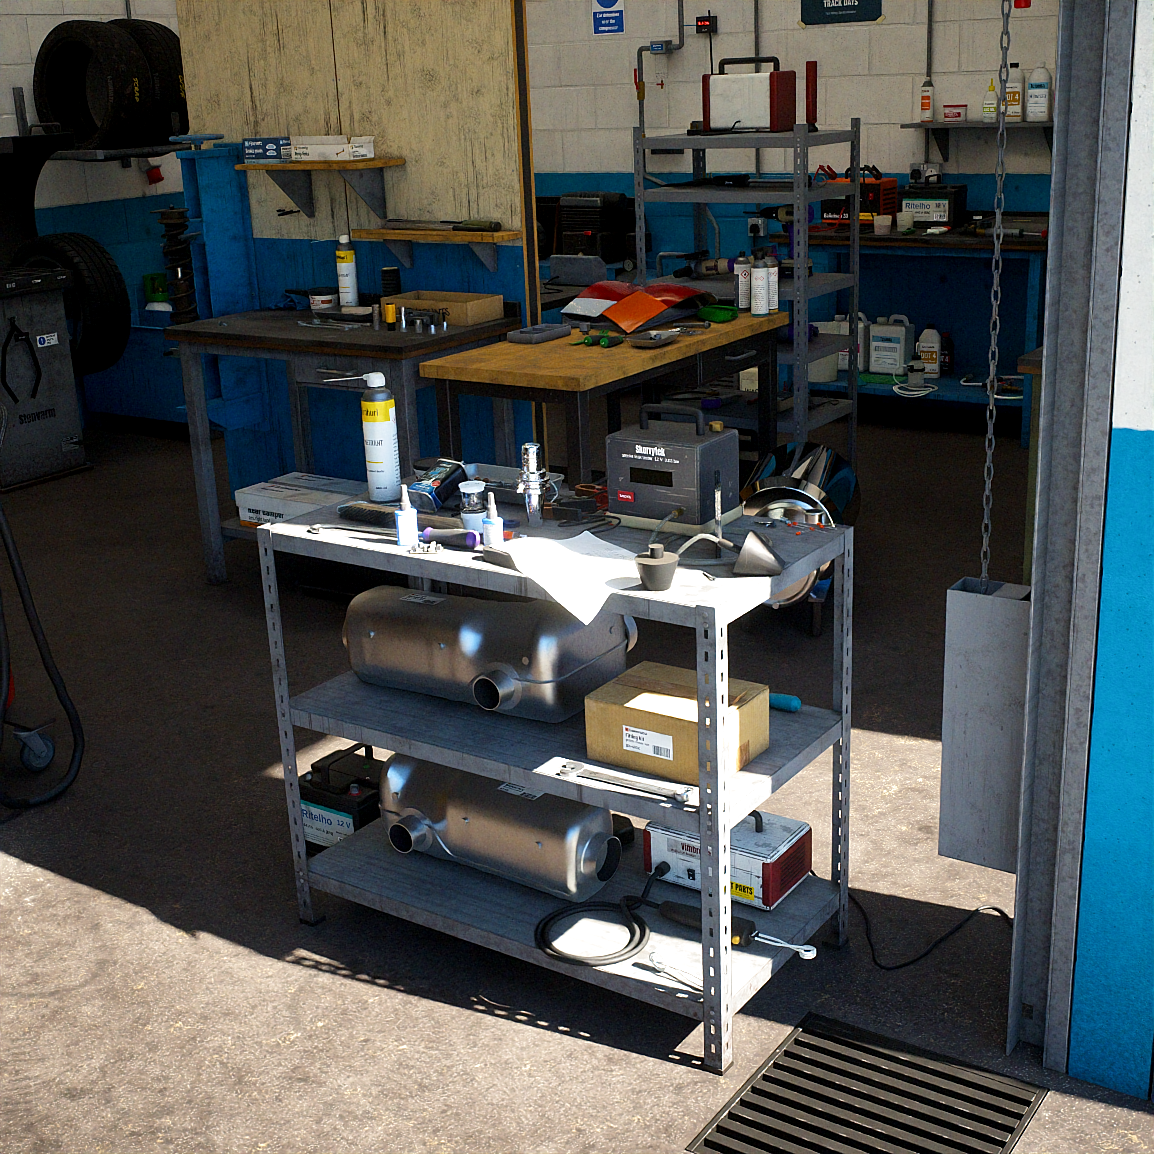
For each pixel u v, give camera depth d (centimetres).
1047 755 254.3
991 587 264.2
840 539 275.9
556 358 457.0
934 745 391.2
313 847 348.4
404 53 504.2
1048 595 246.5
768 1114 258.4
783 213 548.8
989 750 264.6
